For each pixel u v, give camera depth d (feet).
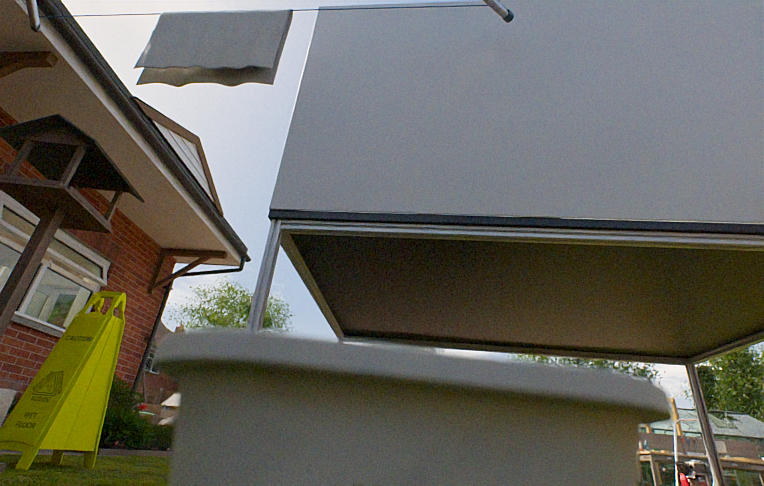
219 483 0.753
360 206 3.863
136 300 18.044
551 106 4.213
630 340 6.256
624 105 4.127
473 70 4.568
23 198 6.696
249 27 4.628
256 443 0.759
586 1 4.933
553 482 0.774
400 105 4.424
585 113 4.127
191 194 15.550
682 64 4.310
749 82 4.111
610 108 4.126
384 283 5.150
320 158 4.185
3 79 10.885
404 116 4.344
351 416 0.782
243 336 0.767
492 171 3.905
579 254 4.008
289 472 0.745
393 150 4.142
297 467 0.748
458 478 0.764
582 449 0.799
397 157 4.095
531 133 4.074
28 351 13.089
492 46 4.721
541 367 0.786
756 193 3.533
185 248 19.534
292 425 0.769
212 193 17.110
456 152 4.053
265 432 0.765
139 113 12.657
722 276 4.133
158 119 13.394
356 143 4.232
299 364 0.748
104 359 7.476
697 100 4.068
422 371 0.762
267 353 0.752
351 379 0.803
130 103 11.759
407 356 0.772
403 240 4.094
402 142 4.179
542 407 0.815
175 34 4.678
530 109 4.221
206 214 16.981
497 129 4.140
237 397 0.792
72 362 7.011
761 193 3.528
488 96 4.362
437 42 4.845
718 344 6.031
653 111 4.056
